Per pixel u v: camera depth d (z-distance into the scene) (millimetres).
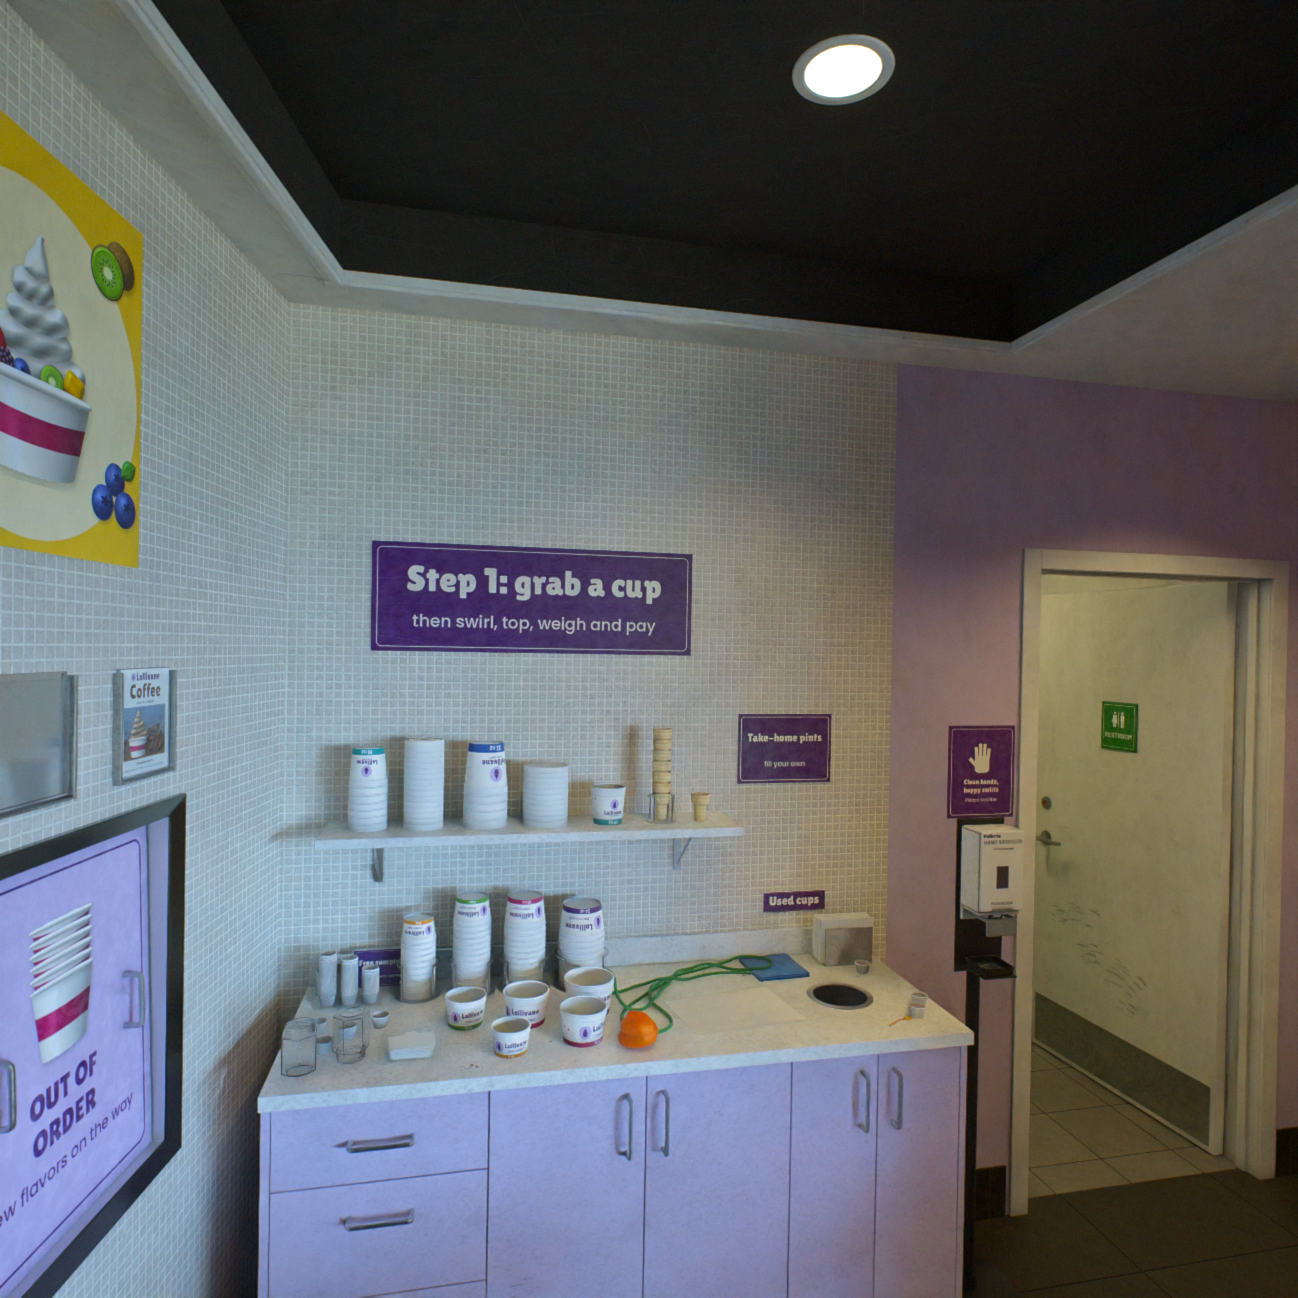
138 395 1517
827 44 1505
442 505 2303
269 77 1626
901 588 2605
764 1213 1946
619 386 2406
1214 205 1808
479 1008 2005
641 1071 1853
